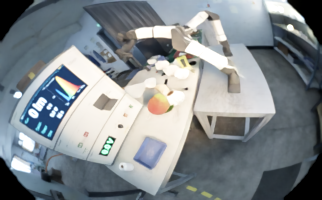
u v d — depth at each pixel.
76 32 2.167
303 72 0.456
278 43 0.877
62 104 0.303
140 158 0.428
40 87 0.220
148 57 1.294
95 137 0.410
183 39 0.362
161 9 1.450
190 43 0.380
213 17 0.432
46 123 0.234
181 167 0.888
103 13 0.688
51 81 0.260
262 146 0.602
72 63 0.329
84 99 0.387
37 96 0.210
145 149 0.456
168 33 0.364
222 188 0.504
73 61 0.331
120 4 0.820
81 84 0.374
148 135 0.515
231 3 0.793
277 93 0.804
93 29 2.211
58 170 1.617
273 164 0.376
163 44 1.111
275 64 1.015
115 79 4.030
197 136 1.081
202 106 0.490
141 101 0.753
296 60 0.554
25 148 2.118
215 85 0.537
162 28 0.360
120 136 0.528
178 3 1.219
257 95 0.362
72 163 1.660
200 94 0.548
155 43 1.058
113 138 0.489
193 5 1.180
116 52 0.533
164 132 0.486
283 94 0.732
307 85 0.377
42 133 0.208
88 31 2.293
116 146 0.496
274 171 0.303
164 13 1.540
